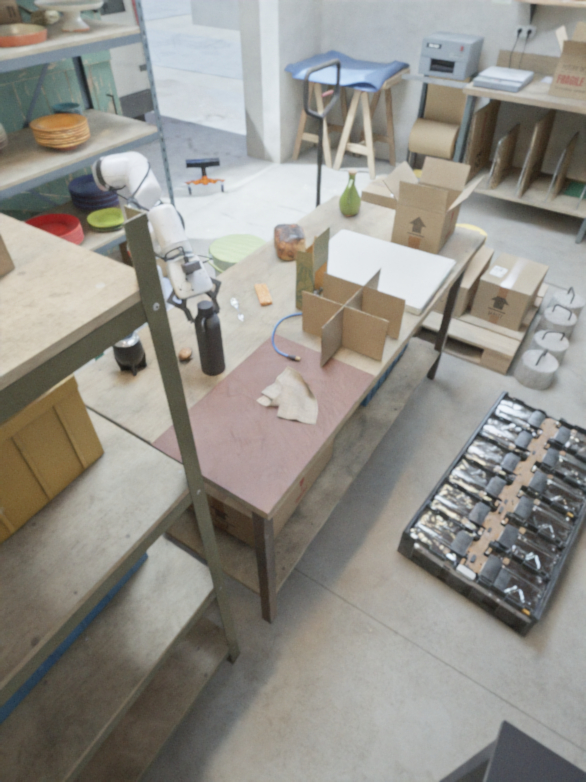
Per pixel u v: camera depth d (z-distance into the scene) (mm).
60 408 848
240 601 1795
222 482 1185
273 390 1401
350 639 1707
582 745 1499
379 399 2260
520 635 1723
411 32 4164
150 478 952
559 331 2661
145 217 590
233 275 1845
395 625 1742
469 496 1963
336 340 1509
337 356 1522
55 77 2679
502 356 2611
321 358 1457
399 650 1684
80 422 901
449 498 1955
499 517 1898
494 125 4112
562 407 2514
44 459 860
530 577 1729
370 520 2038
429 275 1806
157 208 1271
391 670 1639
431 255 1909
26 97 2594
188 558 1300
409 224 1946
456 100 4133
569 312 2837
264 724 1527
